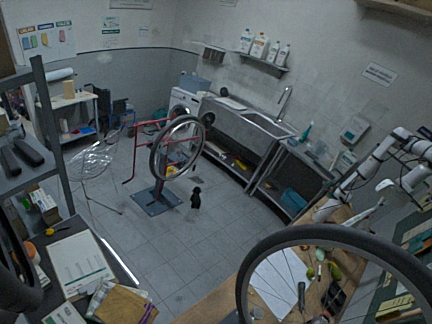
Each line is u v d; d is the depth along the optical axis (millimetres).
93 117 2678
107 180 2435
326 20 667
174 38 1826
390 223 984
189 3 1309
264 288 892
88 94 2049
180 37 1758
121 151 2705
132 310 743
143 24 1575
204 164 2582
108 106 2219
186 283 1873
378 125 860
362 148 1081
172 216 2178
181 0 1331
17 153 795
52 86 1957
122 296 763
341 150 1268
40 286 334
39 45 1422
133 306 748
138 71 2220
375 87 721
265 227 2128
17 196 1188
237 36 1289
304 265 938
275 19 920
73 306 781
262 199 2320
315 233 311
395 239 750
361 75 747
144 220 2160
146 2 1321
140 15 1458
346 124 1084
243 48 1284
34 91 1908
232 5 1057
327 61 874
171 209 2219
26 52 1432
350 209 1153
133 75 2257
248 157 2383
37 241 901
